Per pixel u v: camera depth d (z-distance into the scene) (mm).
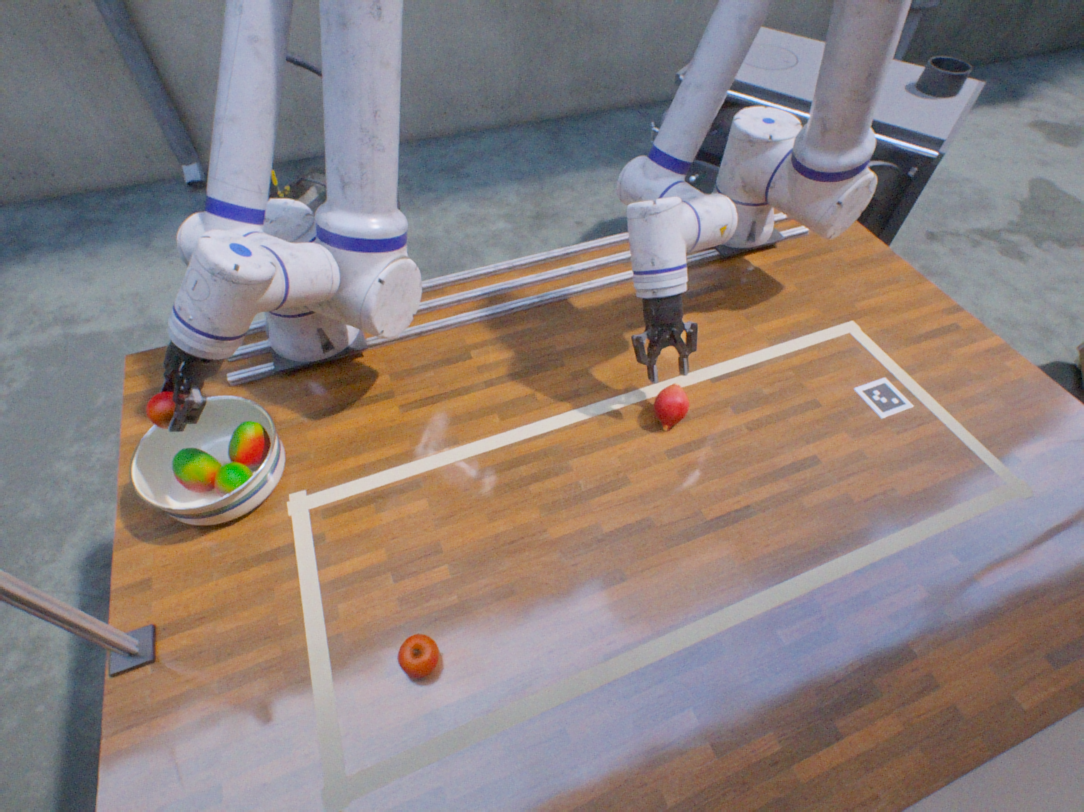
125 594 952
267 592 957
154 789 790
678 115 1067
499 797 790
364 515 1046
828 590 975
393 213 1000
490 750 823
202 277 770
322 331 1224
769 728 847
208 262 758
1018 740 844
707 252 1504
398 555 1000
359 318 1028
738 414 1203
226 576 973
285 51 876
